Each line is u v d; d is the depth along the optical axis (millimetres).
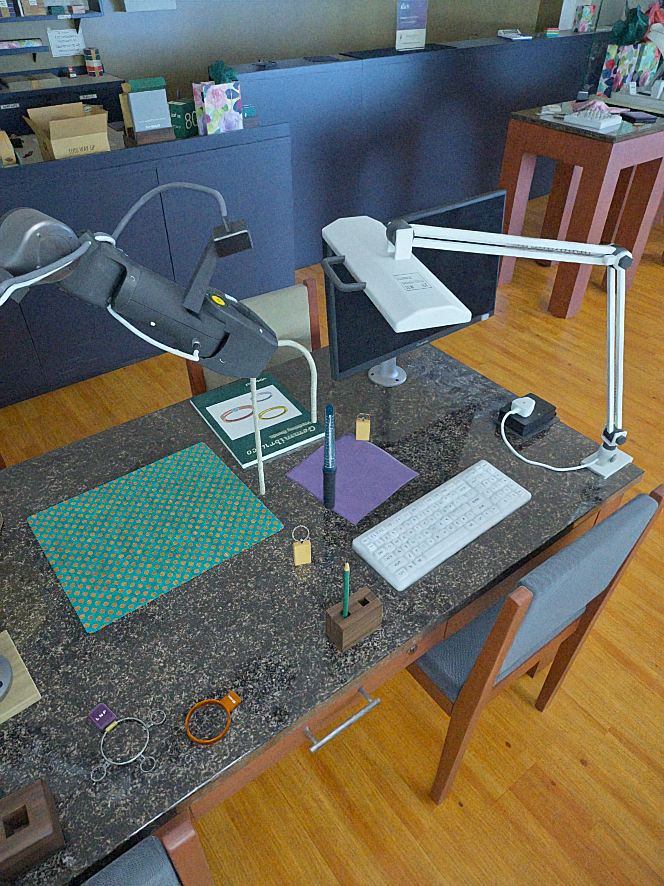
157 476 1258
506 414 1340
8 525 1154
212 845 1409
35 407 2698
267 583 1055
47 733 856
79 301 2597
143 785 804
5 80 3579
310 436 1345
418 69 3593
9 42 3559
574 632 1425
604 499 1219
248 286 3076
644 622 1875
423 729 1618
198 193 2669
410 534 1113
